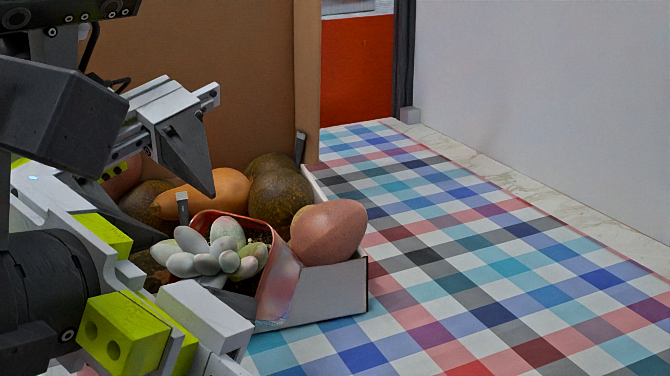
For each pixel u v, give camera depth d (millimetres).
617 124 710
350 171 902
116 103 199
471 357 513
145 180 718
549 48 786
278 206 622
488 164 918
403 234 716
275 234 368
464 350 521
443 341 533
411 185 849
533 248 680
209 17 635
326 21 1106
